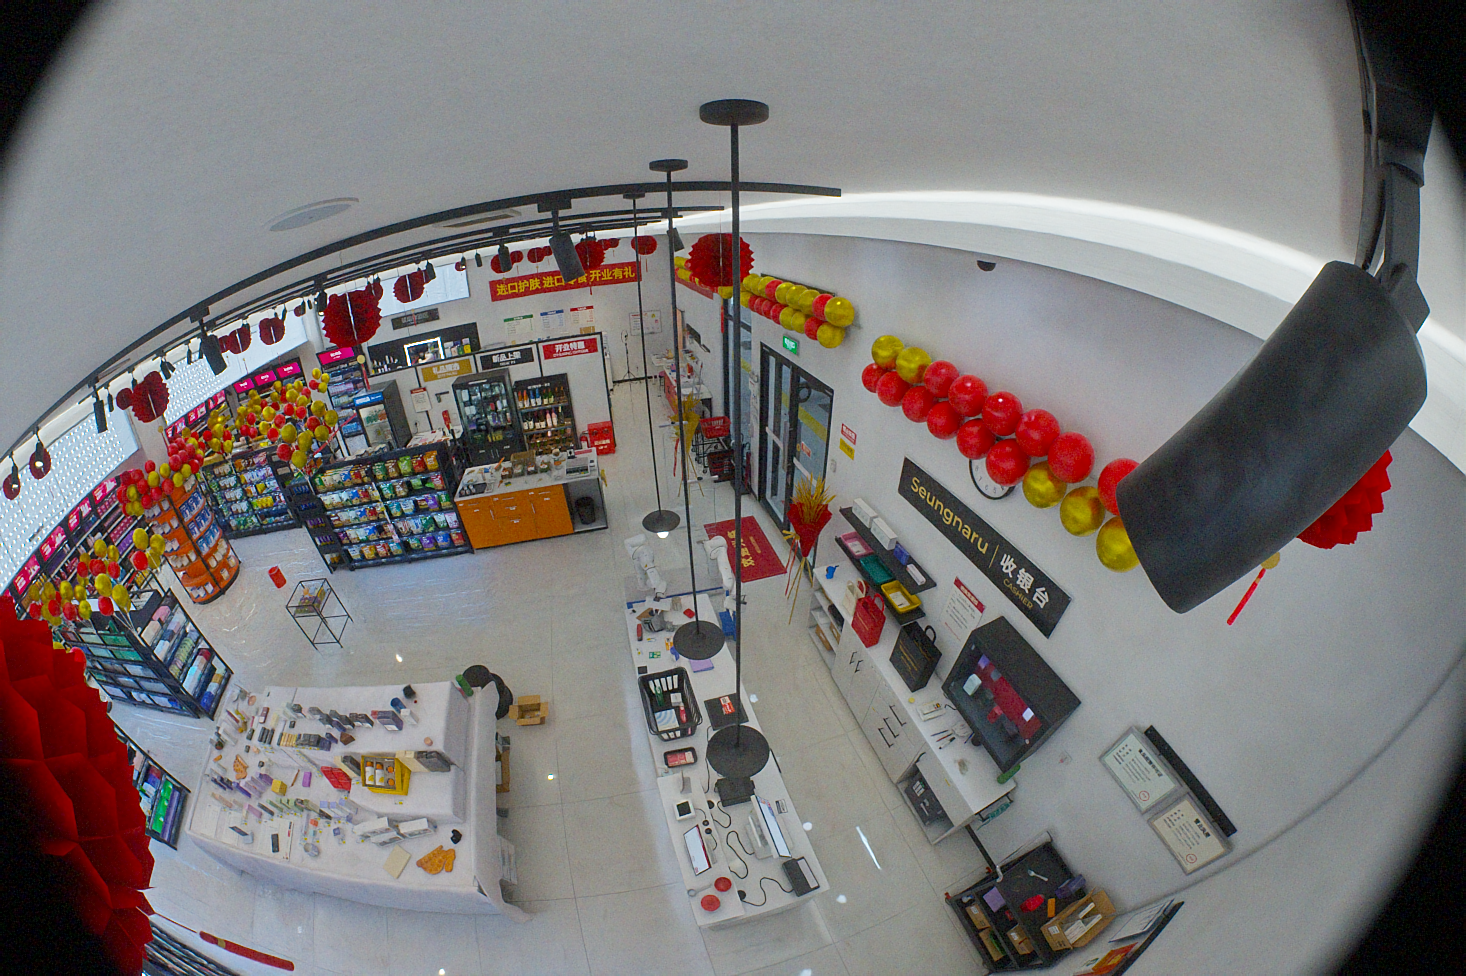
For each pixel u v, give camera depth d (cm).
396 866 149.8
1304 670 51.2
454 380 647.3
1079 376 153.4
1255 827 46.7
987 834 214.9
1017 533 202.9
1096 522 138.9
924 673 258.9
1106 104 24.2
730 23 25.0
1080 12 12.3
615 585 493.8
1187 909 49.5
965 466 236.9
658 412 927.9
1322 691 40.9
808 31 25.9
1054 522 178.1
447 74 25.3
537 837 243.3
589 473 533.8
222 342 287.2
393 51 17.6
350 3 9.7
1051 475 158.8
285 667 324.7
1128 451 134.7
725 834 193.5
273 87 13.1
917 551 293.5
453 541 532.9
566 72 32.3
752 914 151.6
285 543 518.8
